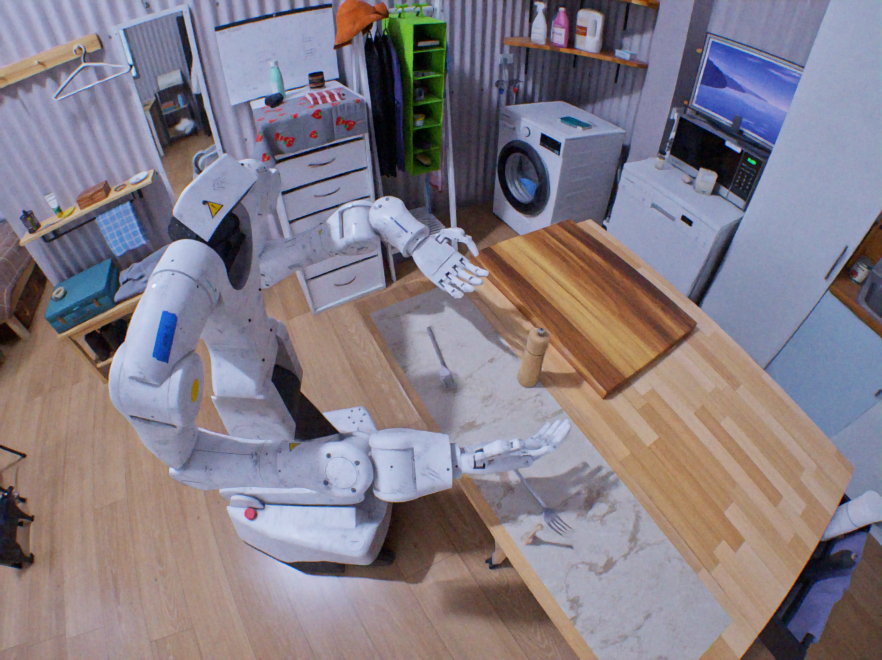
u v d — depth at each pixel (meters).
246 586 1.213
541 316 0.926
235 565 1.266
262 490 1.077
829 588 0.480
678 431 0.740
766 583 0.491
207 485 0.555
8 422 1.550
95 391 1.778
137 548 1.236
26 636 0.859
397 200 0.790
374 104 1.792
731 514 0.600
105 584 1.094
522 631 1.143
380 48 1.518
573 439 0.741
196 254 0.446
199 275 0.436
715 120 1.571
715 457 0.690
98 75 1.165
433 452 0.532
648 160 1.829
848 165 0.914
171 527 1.333
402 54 1.595
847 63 0.769
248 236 0.603
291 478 0.534
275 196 0.735
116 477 1.448
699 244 1.559
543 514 0.634
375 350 2.047
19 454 1.382
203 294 0.439
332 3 1.543
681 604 0.497
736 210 1.540
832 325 1.168
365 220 0.807
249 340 0.627
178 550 1.268
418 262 0.797
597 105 2.464
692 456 0.697
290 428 0.795
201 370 0.440
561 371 0.855
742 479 0.647
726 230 1.488
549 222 2.373
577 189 2.281
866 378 1.059
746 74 1.313
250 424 0.743
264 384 0.692
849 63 0.764
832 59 0.806
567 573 0.562
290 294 2.331
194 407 0.420
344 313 2.223
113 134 1.389
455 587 1.271
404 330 0.933
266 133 1.409
